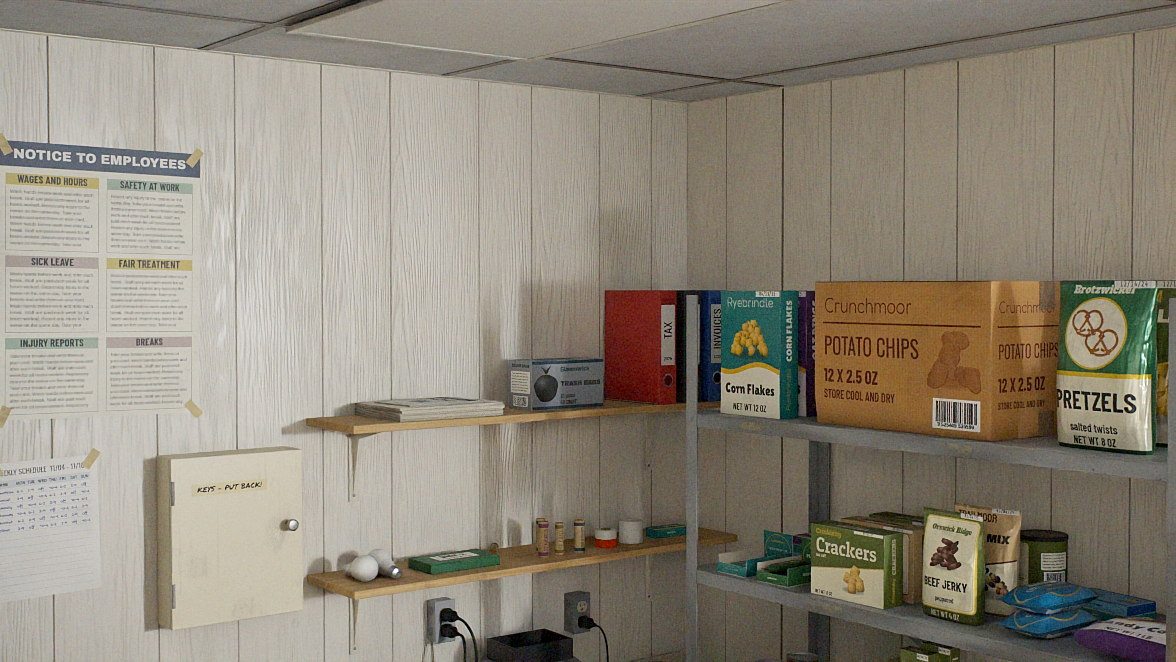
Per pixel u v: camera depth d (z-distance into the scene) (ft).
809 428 9.638
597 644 12.288
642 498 12.569
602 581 12.308
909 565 9.459
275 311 10.374
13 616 9.278
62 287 9.426
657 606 12.702
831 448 11.477
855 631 11.304
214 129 10.058
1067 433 8.266
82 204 9.496
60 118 9.399
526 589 11.810
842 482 11.388
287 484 10.155
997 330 8.572
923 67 10.669
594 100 12.148
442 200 11.231
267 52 10.046
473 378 11.445
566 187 11.982
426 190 11.139
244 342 10.231
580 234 12.084
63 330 9.435
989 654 8.493
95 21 8.841
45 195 9.346
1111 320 8.005
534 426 11.826
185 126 9.927
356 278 10.777
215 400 10.103
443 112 11.221
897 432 9.136
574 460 12.093
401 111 10.987
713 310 12.001
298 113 10.455
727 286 12.420
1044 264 9.859
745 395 10.314
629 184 12.405
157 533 9.843
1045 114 9.832
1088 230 9.580
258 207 10.276
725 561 10.544
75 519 9.509
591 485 12.212
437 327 11.226
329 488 10.672
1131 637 7.824
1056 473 9.810
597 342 12.221
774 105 11.927
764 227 12.045
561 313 11.976
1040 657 8.210
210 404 10.081
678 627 12.861
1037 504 9.937
